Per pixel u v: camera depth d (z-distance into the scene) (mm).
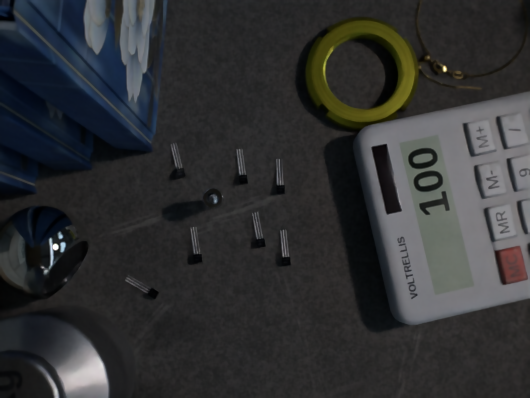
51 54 200
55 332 314
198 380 379
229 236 384
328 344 381
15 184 350
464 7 394
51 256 339
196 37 392
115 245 384
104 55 258
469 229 368
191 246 384
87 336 317
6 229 344
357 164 382
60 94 247
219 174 387
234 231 385
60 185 385
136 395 378
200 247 384
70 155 341
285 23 393
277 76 391
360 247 385
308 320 382
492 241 368
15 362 285
